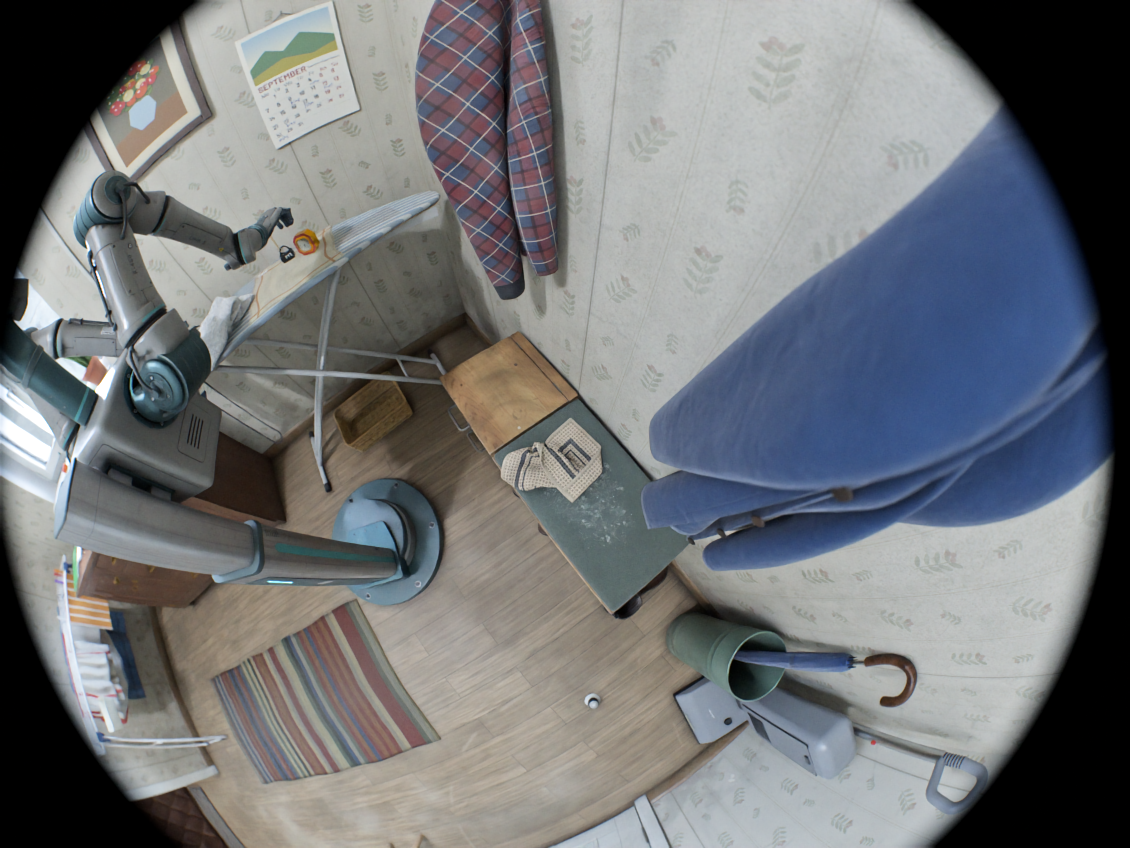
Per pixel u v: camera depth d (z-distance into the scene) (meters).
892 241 0.081
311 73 0.284
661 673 0.921
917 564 0.205
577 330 0.710
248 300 0.551
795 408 0.169
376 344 1.319
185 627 0.762
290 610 0.956
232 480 0.872
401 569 0.947
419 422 1.355
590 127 0.296
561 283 0.638
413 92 0.499
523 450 0.797
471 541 1.143
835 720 0.335
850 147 0.102
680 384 0.515
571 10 0.143
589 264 0.519
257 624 0.894
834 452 0.131
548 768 0.746
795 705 0.488
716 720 0.756
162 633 0.674
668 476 0.457
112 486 0.118
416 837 0.496
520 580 1.084
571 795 0.681
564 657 0.961
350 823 0.462
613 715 0.852
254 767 0.470
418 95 0.227
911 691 0.167
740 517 0.326
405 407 1.280
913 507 0.121
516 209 0.425
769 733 0.503
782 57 0.080
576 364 0.827
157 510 0.194
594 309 0.599
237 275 0.612
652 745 0.781
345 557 0.678
